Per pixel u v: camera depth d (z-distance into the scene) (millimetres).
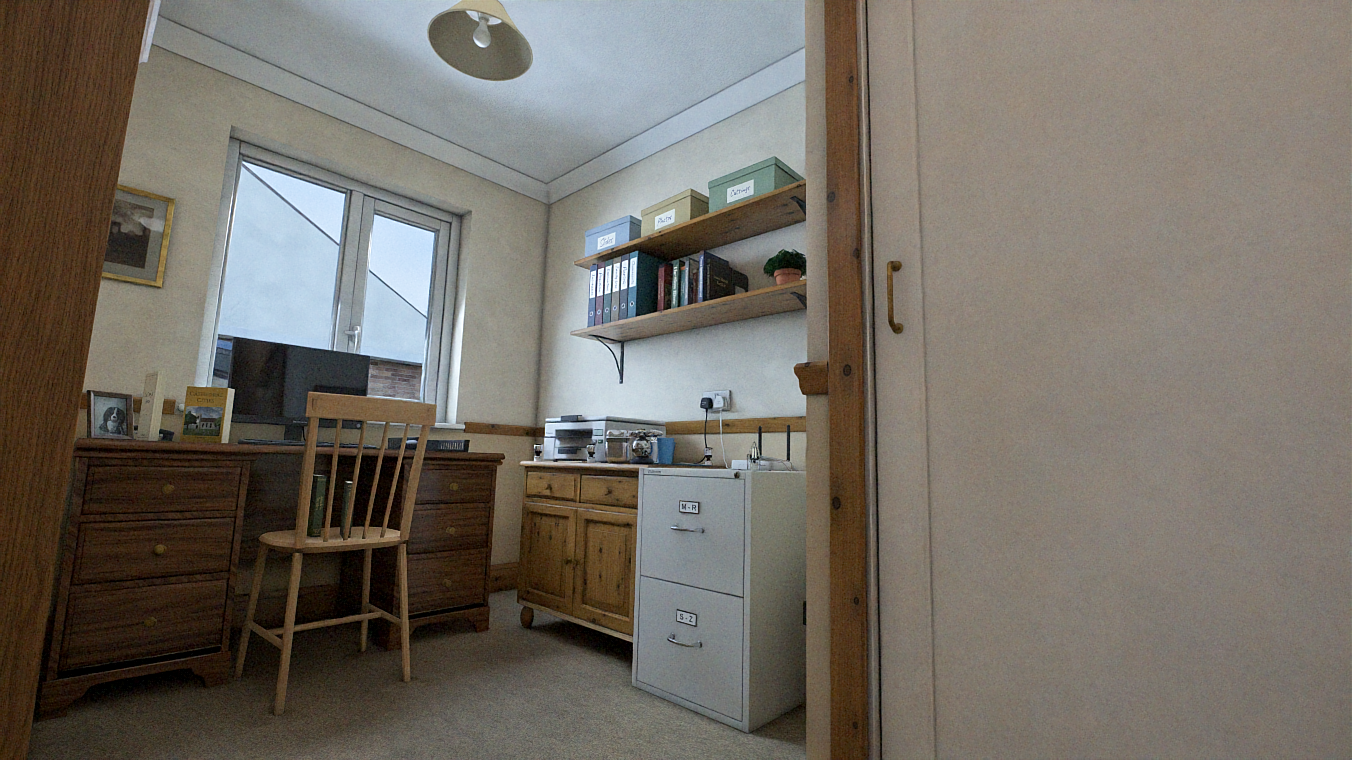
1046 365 823
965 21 959
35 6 1084
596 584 2163
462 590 2359
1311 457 634
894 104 1022
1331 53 658
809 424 1043
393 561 2198
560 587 2311
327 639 2238
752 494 1644
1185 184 738
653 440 2434
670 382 2692
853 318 991
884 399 973
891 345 975
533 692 1792
